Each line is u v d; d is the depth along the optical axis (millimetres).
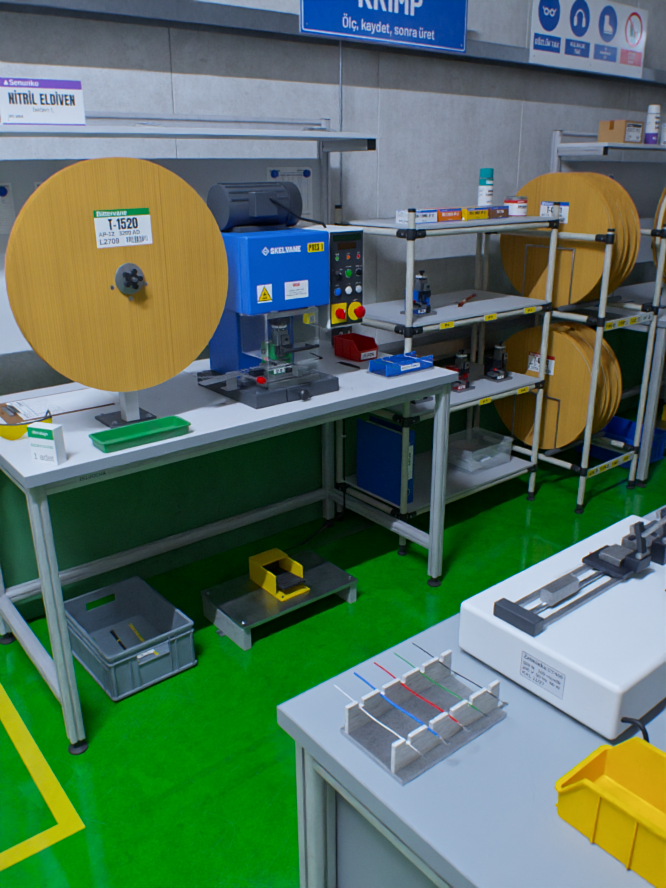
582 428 3482
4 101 1968
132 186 1870
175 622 2490
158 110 2628
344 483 3140
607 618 1024
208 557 3152
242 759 2062
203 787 1967
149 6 2356
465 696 999
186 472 2970
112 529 2831
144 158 2456
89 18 2396
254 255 2119
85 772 2016
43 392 2432
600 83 4119
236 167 2673
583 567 1143
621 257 3281
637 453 3717
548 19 3496
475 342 3729
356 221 2977
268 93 2877
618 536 1253
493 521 3451
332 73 3030
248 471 3162
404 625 2670
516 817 818
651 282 4688
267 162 2745
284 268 2194
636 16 3905
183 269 2019
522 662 997
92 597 2574
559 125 3996
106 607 2622
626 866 747
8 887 1680
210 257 2060
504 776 875
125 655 2263
